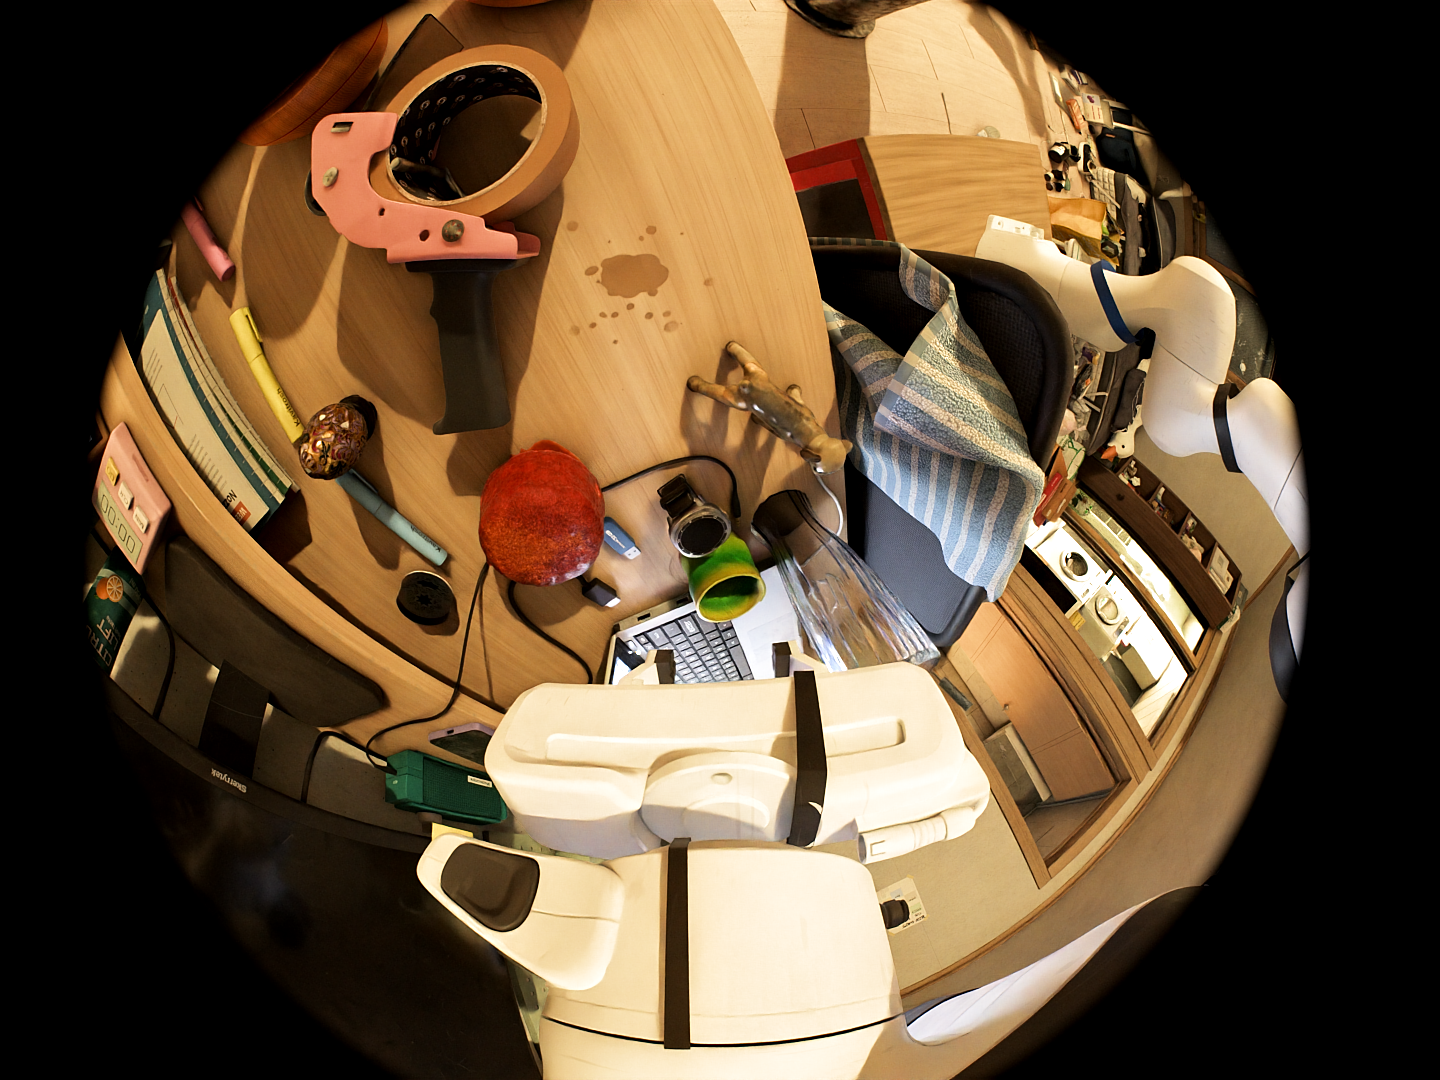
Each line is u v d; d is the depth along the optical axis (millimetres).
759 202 171
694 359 241
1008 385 177
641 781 111
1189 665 852
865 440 330
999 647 2086
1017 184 226
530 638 384
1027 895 771
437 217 92
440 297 132
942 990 557
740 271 204
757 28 255
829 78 382
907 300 218
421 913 142
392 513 228
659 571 373
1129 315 153
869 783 98
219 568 98
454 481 243
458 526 268
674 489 273
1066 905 533
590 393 236
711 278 204
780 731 130
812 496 365
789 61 344
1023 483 188
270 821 80
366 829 154
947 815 85
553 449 251
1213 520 853
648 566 363
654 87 101
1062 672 1477
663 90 103
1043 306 117
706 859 61
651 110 113
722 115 122
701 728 137
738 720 139
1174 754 627
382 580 272
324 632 165
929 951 823
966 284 161
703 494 324
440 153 93
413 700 238
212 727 84
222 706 103
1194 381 100
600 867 63
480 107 80
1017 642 1866
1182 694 810
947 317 170
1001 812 1173
